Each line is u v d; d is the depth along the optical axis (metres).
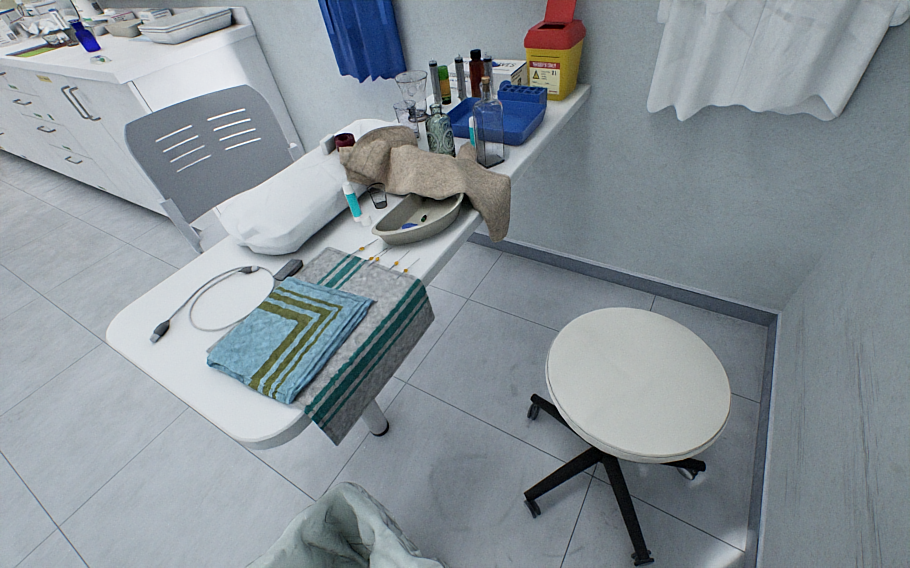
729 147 1.101
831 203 1.066
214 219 1.880
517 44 1.206
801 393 0.987
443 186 0.786
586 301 1.582
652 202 1.323
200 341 0.626
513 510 1.091
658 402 0.721
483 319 1.578
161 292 0.723
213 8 1.726
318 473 1.224
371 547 0.746
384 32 1.350
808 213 1.110
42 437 1.427
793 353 1.123
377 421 1.223
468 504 1.115
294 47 1.676
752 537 0.956
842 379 0.823
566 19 1.032
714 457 1.127
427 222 0.705
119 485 1.269
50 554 1.148
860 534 0.617
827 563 0.670
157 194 2.060
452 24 1.267
